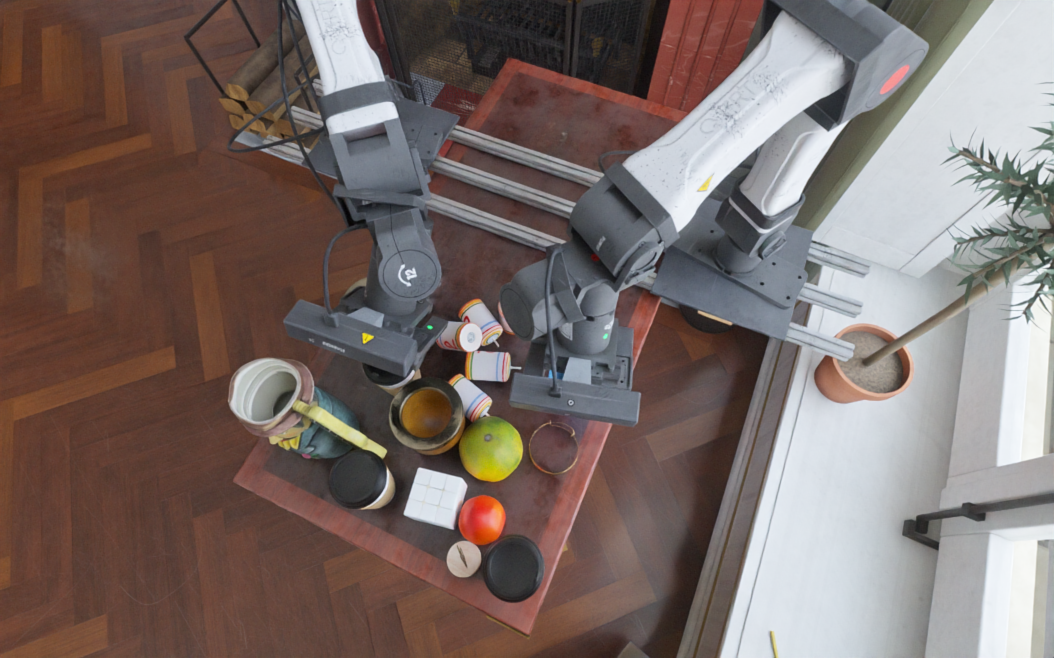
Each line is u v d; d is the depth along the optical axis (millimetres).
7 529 1420
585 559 1370
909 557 1085
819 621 1041
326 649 1296
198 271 1739
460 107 2019
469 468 681
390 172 517
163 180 1895
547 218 891
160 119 2015
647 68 1612
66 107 2048
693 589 1339
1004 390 1048
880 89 457
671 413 1524
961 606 939
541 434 743
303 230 1799
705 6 1310
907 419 1201
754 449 1399
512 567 578
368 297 590
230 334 1645
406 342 527
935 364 1254
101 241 1793
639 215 458
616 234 458
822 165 1285
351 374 783
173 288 1715
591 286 491
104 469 1481
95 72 2123
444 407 726
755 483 1292
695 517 1408
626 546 1382
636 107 991
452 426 658
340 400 735
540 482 716
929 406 1213
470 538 655
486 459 668
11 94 2080
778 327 775
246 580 1361
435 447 647
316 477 723
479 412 723
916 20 957
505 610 655
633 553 1375
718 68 1422
